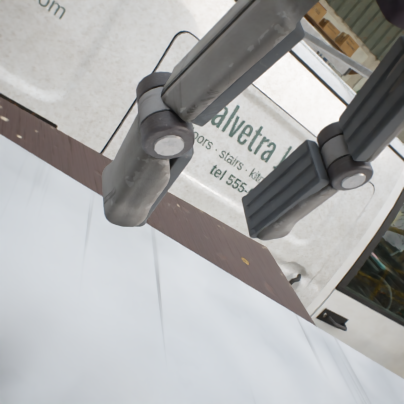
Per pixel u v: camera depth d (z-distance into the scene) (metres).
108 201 0.130
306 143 0.139
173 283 0.197
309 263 1.908
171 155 0.110
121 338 0.146
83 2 1.212
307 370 0.218
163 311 0.174
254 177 1.634
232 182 1.605
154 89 0.107
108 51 1.272
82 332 0.136
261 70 0.092
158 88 0.107
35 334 0.123
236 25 0.090
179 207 0.321
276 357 0.207
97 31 1.251
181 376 0.151
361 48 7.842
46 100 1.260
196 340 0.174
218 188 1.594
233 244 0.337
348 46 7.460
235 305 0.221
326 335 0.272
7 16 1.152
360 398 0.234
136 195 0.124
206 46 0.095
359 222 1.936
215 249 0.306
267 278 0.330
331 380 0.228
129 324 0.154
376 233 2.004
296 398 0.191
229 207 1.635
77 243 0.171
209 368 0.166
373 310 2.215
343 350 0.272
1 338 0.115
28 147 0.239
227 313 0.209
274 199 0.149
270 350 0.209
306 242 1.854
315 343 0.251
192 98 0.099
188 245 0.281
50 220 0.171
